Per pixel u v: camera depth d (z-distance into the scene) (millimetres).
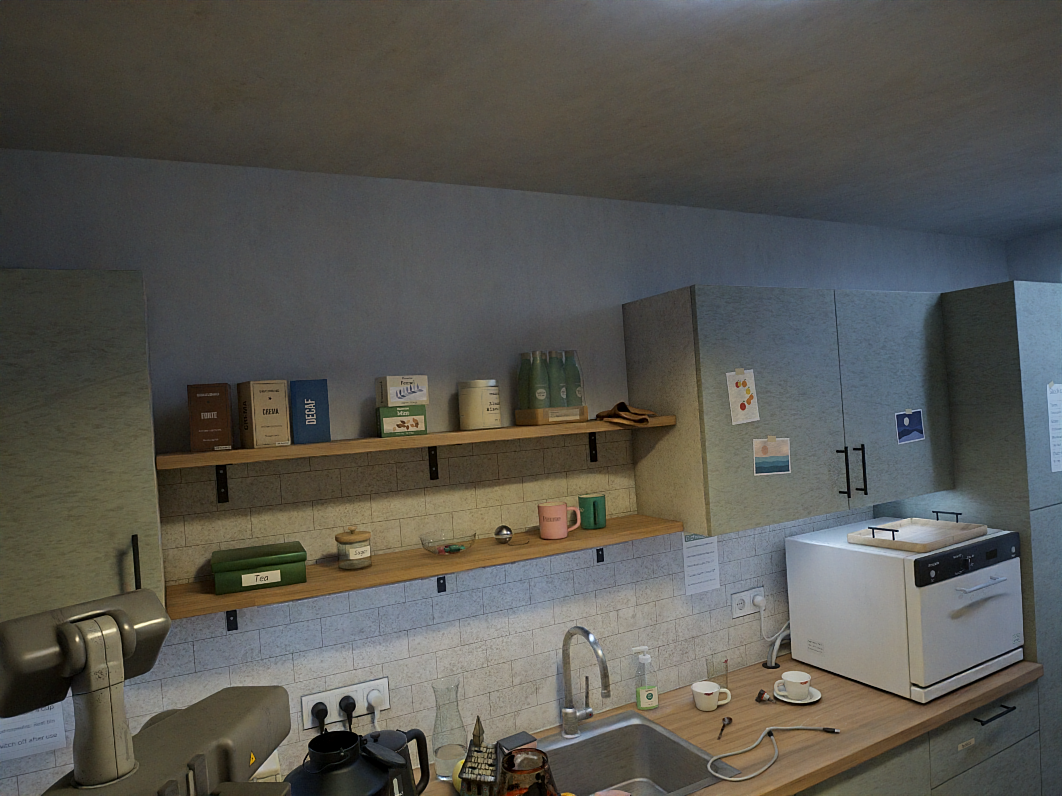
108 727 753
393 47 1230
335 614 1801
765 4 1163
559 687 2093
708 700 2092
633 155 1865
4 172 1510
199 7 1062
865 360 2270
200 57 1210
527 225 2111
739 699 2169
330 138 1614
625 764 2029
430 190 1973
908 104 1618
